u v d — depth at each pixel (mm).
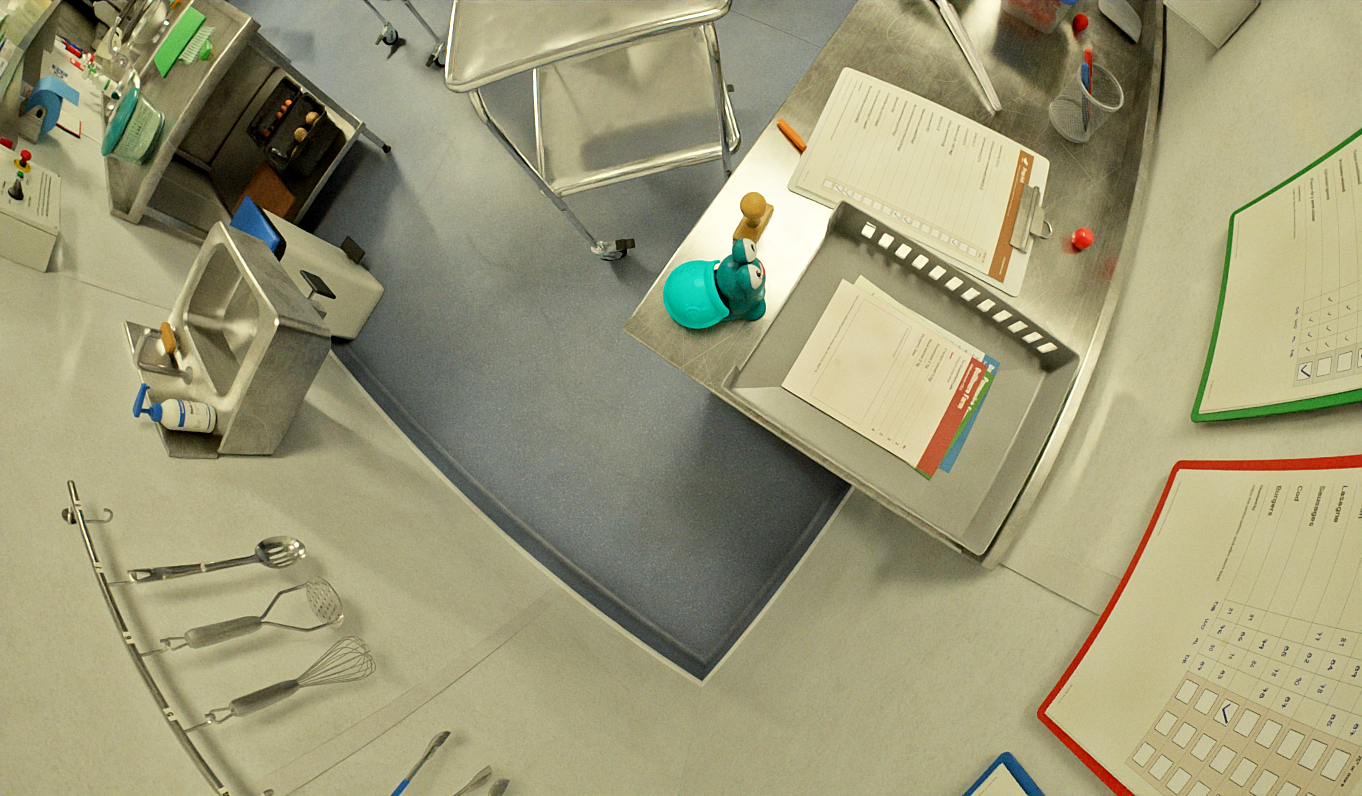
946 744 291
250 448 763
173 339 754
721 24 1785
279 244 1194
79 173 814
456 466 1503
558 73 1277
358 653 578
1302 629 67
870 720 423
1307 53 167
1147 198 483
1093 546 306
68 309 525
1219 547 164
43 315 440
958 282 552
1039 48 612
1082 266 528
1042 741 204
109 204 892
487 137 1815
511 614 976
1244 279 239
